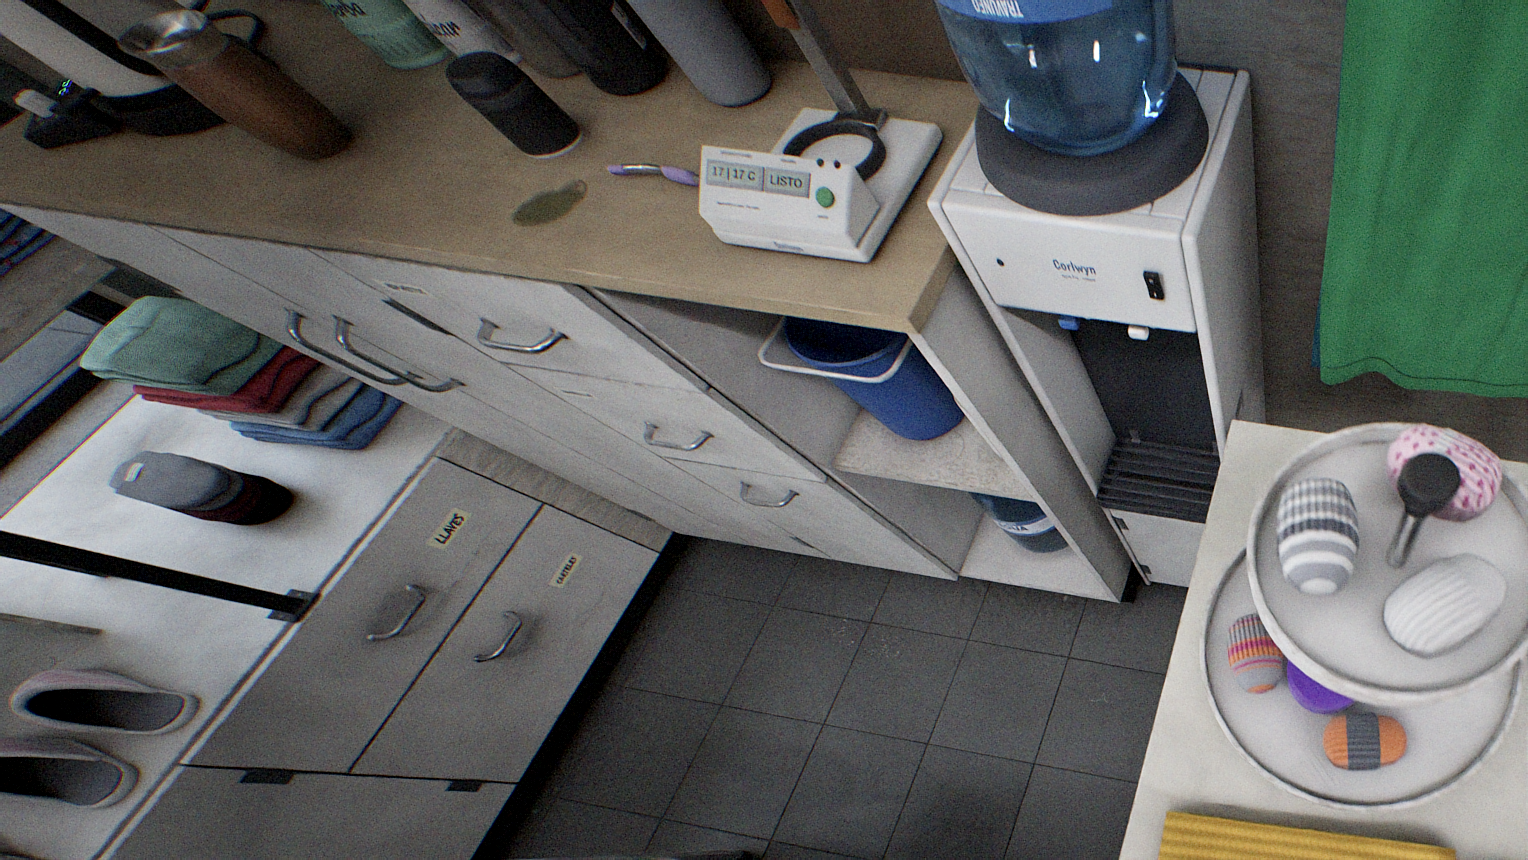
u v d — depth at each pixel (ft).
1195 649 2.037
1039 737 4.359
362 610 3.190
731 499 3.673
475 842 3.792
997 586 4.790
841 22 2.179
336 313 2.438
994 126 1.822
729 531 4.305
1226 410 2.606
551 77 2.284
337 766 3.194
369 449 3.371
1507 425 3.599
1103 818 4.161
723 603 4.722
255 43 2.329
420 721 3.468
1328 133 2.269
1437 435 1.186
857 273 1.933
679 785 4.227
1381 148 1.640
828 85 1.970
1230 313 2.376
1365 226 1.852
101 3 1.946
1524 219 1.746
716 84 2.154
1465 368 2.311
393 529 3.249
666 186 2.077
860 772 4.262
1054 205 1.776
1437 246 1.872
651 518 4.338
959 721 4.398
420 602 3.318
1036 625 4.672
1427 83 1.470
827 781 4.238
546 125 2.069
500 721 3.814
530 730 3.971
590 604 4.182
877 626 4.661
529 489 3.768
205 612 3.013
